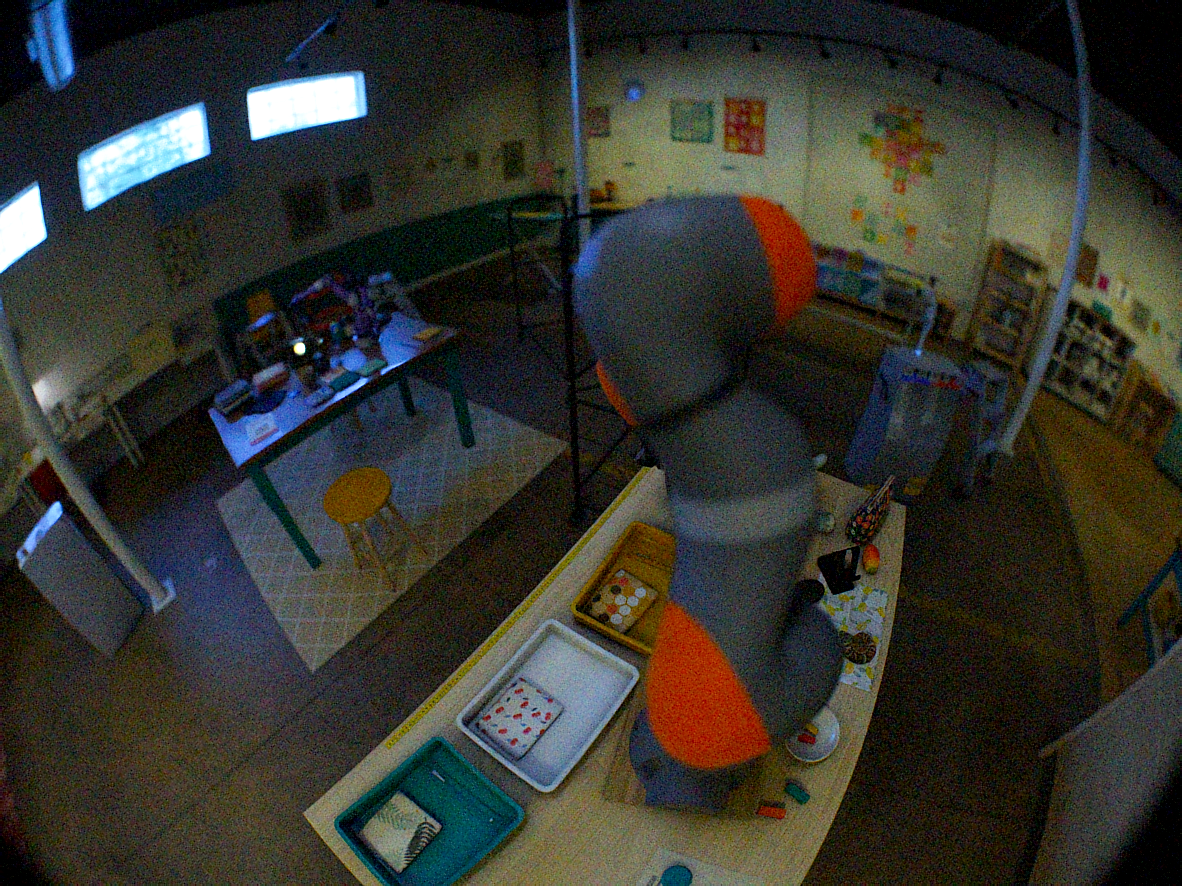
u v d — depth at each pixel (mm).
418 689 1431
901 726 1076
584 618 817
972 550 1652
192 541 1976
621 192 5933
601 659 771
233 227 3098
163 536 1983
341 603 1733
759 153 4405
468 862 431
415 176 4696
